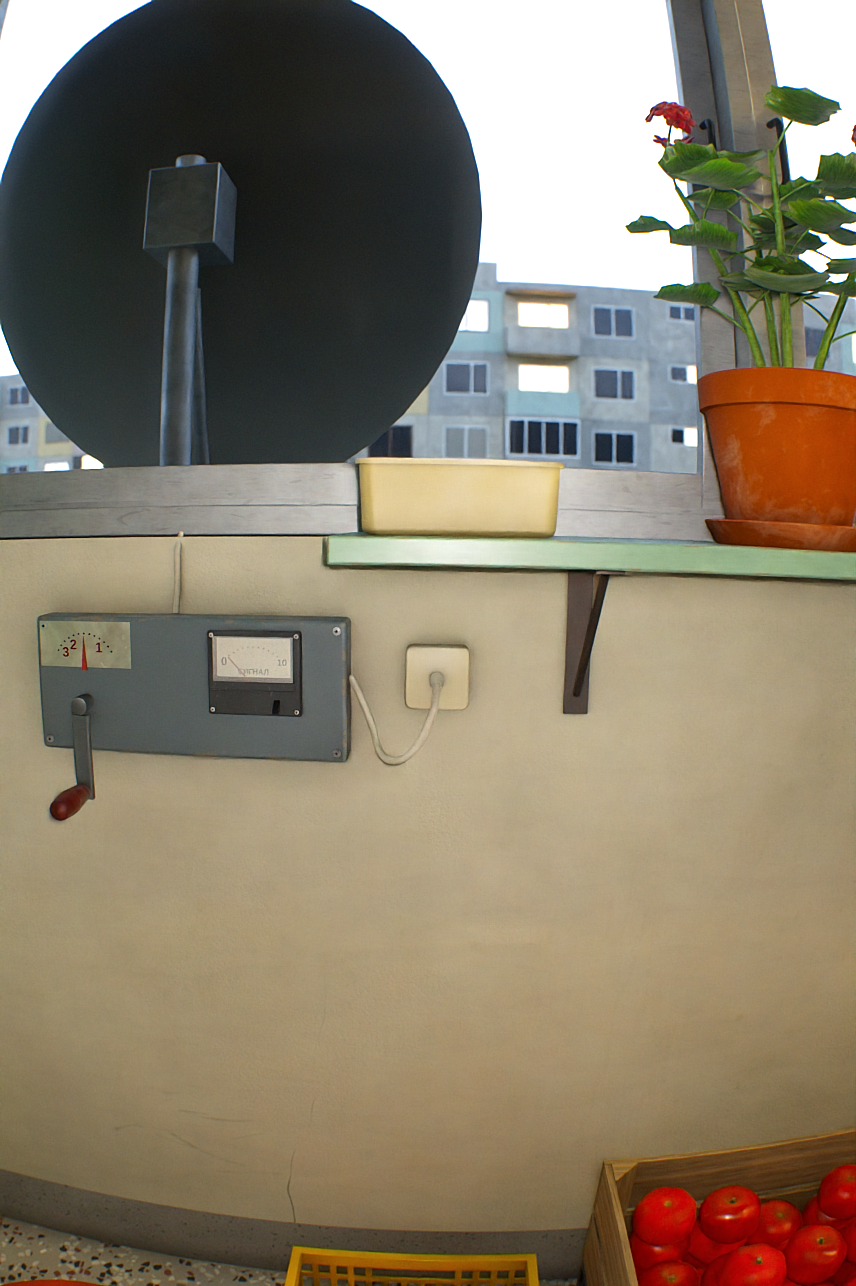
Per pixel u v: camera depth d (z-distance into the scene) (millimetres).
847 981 859
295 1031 897
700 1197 767
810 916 850
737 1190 699
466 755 844
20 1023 921
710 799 838
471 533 675
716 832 842
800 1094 882
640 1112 893
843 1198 659
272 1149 925
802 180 670
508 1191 918
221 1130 925
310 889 872
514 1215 924
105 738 825
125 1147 939
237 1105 917
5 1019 922
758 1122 890
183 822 870
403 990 883
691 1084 885
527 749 840
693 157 617
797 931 853
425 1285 941
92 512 852
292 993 890
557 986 874
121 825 874
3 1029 925
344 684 805
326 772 854
